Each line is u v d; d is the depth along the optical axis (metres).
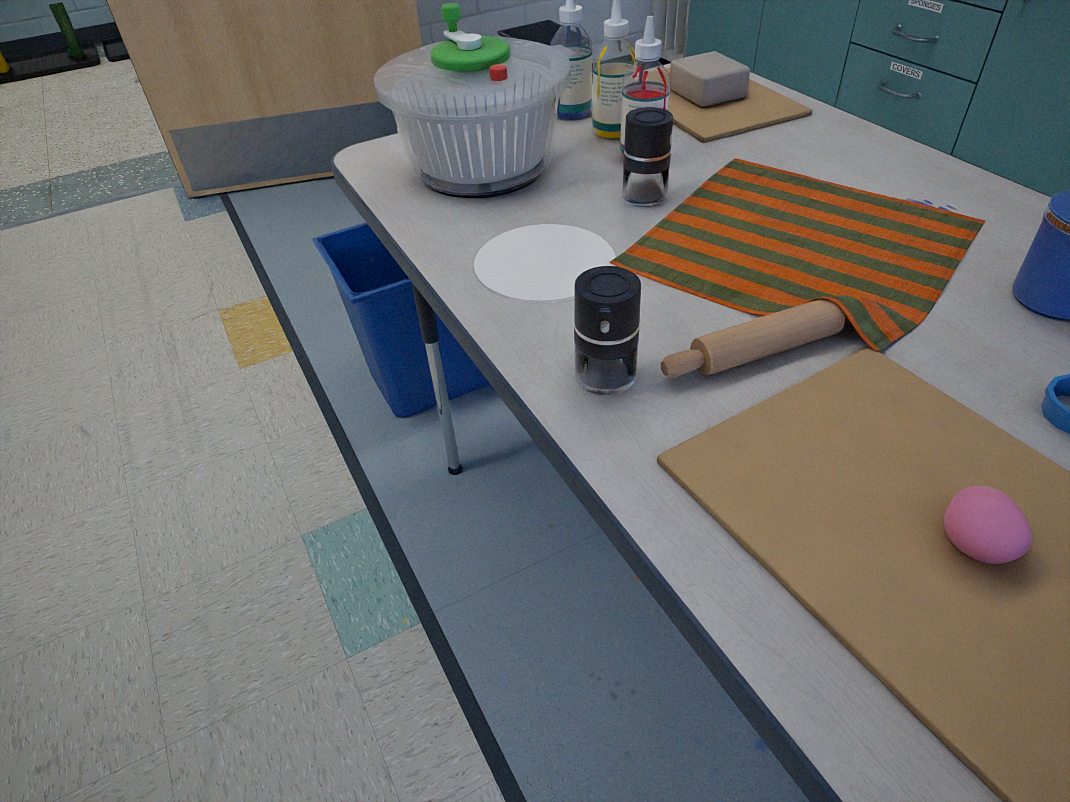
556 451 0.629
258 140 2.481
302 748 1.142
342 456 1.605
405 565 1.382
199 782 1.113
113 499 1.548
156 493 1.554
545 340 0.741
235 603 1.343
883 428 0.613
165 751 1.151
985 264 0.797
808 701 0.457
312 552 1.418
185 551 1.437
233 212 2.475
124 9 2.146
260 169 2.548
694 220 0.897
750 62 2.626
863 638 0.476
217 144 2.459
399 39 2.371
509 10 2.777
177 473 1.594
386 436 1.643
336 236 1.574
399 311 1.467
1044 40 1.757
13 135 3.108
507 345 0.738
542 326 0.758
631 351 0.647
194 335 1.968
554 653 1.236
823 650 0.481
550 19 2.876
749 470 0.587
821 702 0.456
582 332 0.636
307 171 2.590
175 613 1.334
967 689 0.448
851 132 1.062
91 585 1.390
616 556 1.373
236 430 1.684
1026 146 1.883
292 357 1.874
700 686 1.181
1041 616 0.481
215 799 1.094
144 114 3.206
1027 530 0.485
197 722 1.182
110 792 1.109
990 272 0.786
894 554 0.522
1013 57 1.833
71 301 2.126
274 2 2.222
